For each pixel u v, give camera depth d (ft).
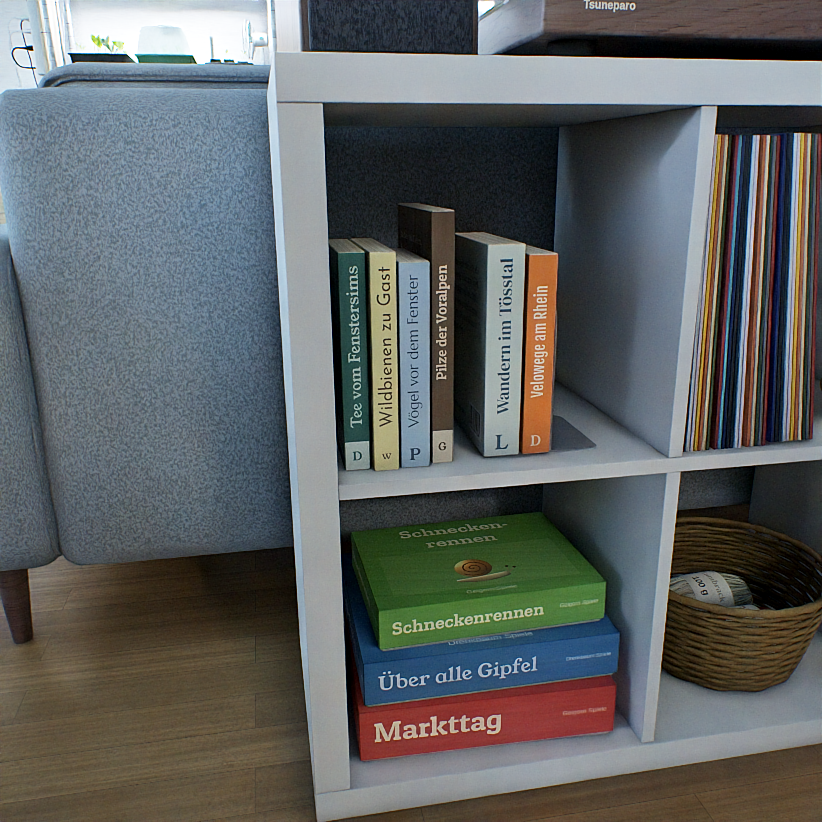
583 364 3.286
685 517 3.829
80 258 3.236
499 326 2.499
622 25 2.191
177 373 3.446
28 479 3.462
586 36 2.212
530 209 3.526
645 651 2.890
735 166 2.416
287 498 3.702
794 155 2.442
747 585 3.770
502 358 2.533
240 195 3.271
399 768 2.863
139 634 3.927
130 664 3.688
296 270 2.205
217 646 3.822
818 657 3.487
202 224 3.273
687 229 2.418
